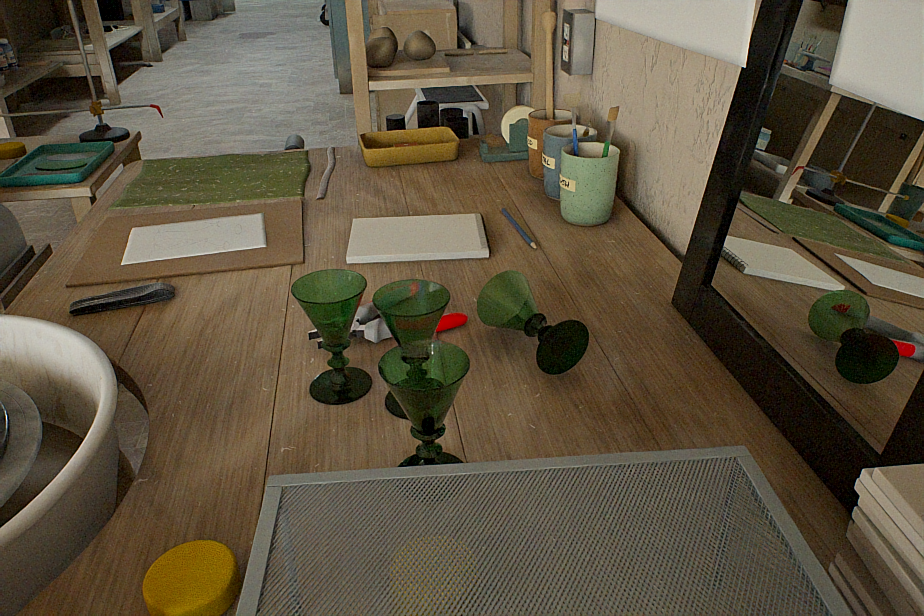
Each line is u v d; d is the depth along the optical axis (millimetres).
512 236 1146
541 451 694
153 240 1142
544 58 1656
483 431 722
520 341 869
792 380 691
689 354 837
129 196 1339
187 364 839
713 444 698
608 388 782
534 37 1634
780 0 738
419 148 1458
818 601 382
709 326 842
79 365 806
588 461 480
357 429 728
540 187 1343
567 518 436
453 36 2640
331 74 4711
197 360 846
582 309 935
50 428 866
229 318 932
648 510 441
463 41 2725
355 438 716
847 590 474
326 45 5724
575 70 1425
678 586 391
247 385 800
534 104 1703
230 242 1130
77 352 800
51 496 586
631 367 816
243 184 1381
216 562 552
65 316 945
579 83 1527
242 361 843
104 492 685
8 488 642
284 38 6079
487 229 1173
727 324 805
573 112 1164
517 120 1465
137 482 667
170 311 952
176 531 613
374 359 841
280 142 3349
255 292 995
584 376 802
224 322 923
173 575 542
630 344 859
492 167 1456
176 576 541
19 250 1789
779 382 710
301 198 1316
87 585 565
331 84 4441
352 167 1468
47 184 1435
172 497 649
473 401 766
